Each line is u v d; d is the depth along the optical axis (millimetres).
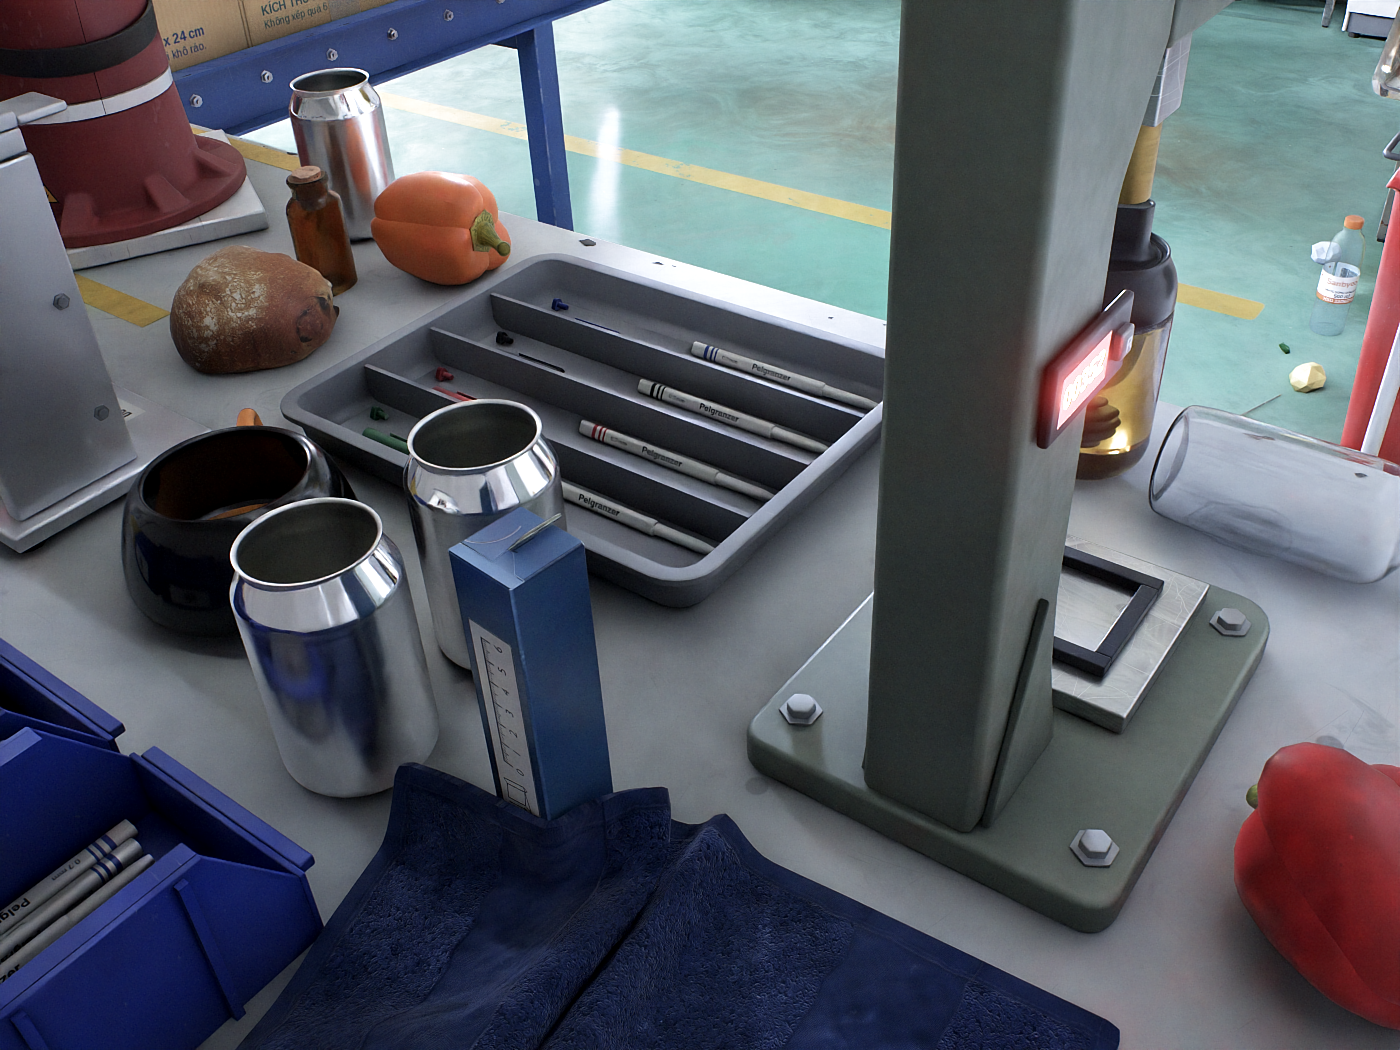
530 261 873
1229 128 3203
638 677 591
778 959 465
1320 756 439
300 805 537
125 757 512
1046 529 435
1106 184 371
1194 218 2791
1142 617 563
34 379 658
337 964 469
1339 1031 437
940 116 345
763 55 3796
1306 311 2444
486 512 532
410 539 681
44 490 683
